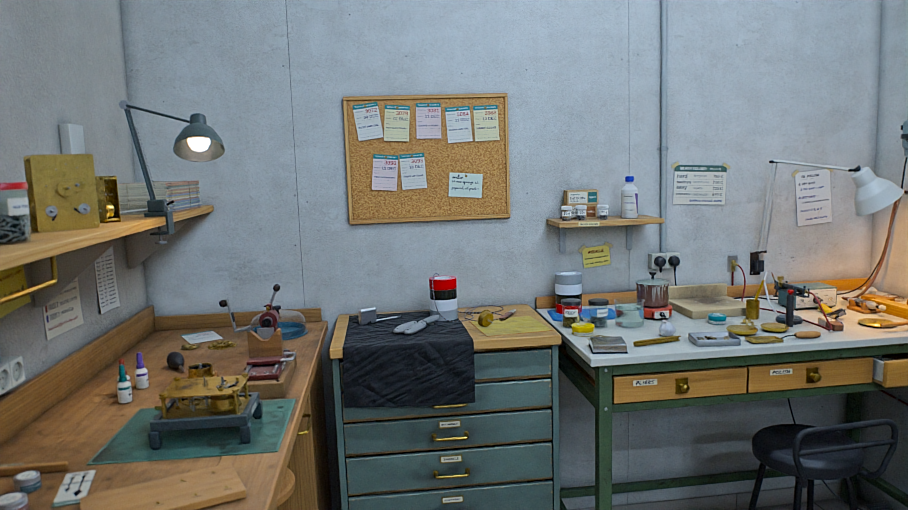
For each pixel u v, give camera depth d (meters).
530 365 2.111
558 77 2.470
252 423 1.485
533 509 2.178
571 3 2.440
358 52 2.376
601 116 2.508
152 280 2.396
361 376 2.020
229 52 2.325
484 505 2.156
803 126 2.606
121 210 1.960
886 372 1.978
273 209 2.413
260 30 2.327
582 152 2.517
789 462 2.019
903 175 2.321
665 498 2.749
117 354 2.044
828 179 2.644
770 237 2.651
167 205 1.850
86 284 1.911
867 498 2.788
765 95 2.572
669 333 2.083
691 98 2.539
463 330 2.177
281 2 2.323
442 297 2.301
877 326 2.097
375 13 2.365
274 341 1.761
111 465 1.291
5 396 1.436
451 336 2.106
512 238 2.530
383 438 2.087
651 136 2.540
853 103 2.618
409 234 2.482
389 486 2.110
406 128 2.416
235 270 2.426
